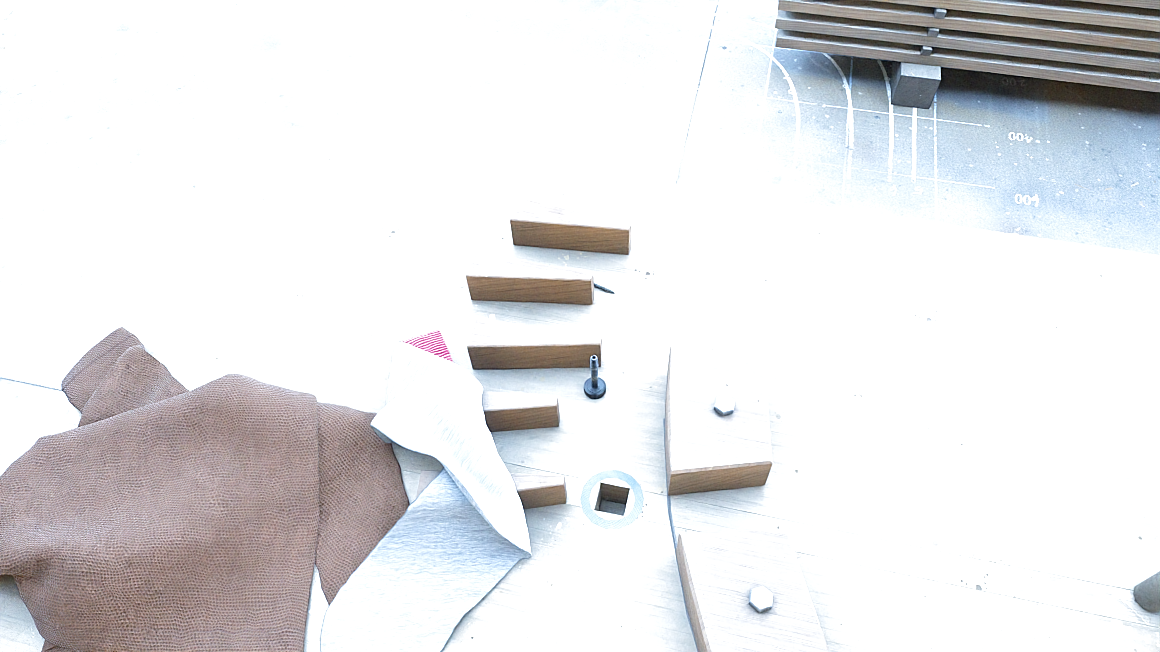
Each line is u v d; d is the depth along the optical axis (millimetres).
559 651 538
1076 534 573
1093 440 612
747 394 597
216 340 686
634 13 2231
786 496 594
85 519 563
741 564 527
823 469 605
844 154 1908
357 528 586
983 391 638
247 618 554
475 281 679
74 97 2099
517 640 543
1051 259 709
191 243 747
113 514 566
